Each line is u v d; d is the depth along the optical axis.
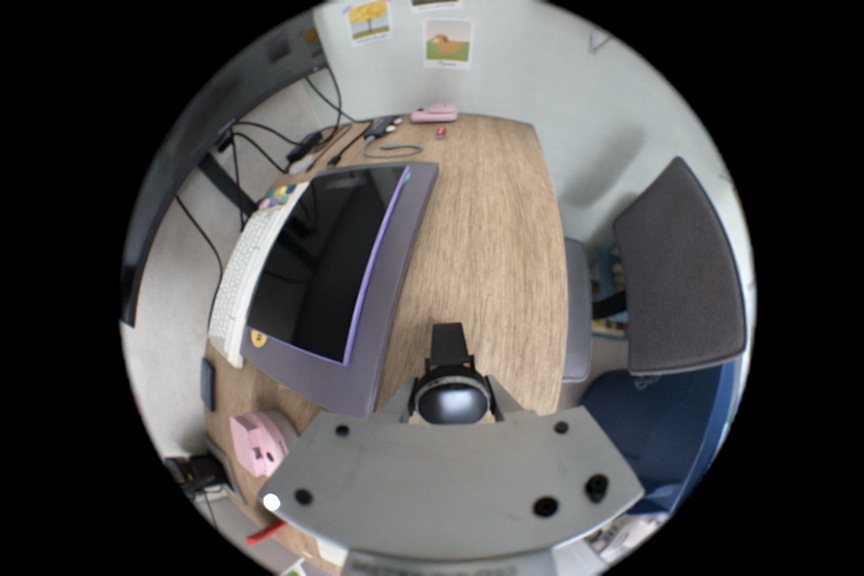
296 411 0.167
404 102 0.321
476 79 0.237
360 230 0.192
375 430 0.066
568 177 0.426
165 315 0.094
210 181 0.142
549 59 0.124
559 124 0.284
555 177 0.446
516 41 0.107
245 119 0.137
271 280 0.186
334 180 0.228
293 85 0.185
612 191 0.389
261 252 0.210
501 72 0.203
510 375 0.169
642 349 0.237
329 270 0.181
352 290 0.172
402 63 0.206
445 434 0.065
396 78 0.249
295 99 0.227
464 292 0.196
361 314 0.175
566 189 0.470
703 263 0.094
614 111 0.163
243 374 0.182
